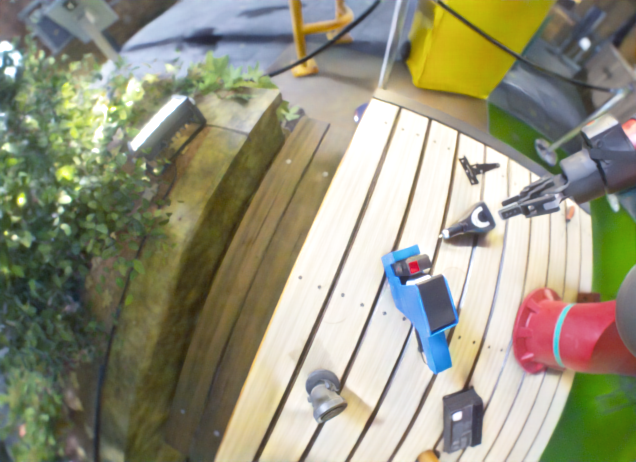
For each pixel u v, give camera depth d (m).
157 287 0.439
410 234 0.377
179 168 0.542
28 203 0.182
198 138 0.568
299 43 1.257
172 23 2.154
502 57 1.023
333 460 0.264
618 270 1.017
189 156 0.552
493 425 0.266
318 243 0.375
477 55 1.067
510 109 1.458
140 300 0.428
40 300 0.184
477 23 0.829
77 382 0.338
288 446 0.273
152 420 0.455
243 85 0.625
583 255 0.356
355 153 0.423
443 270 0.359
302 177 0.761
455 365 0.310
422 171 0.412
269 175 0.744
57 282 0.174
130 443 0.310
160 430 0.504
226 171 0.537
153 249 0.464
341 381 0.325
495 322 0.328
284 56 1.594
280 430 0.282
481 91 1.394
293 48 1.633
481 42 0.956
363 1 2.031
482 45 0.977
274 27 1.787
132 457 0.306
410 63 1.444
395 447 0.271
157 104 0.518
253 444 0.271
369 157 0.421
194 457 0.455
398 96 0.471
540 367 0.276
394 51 0.822
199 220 0.502
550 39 2.125
